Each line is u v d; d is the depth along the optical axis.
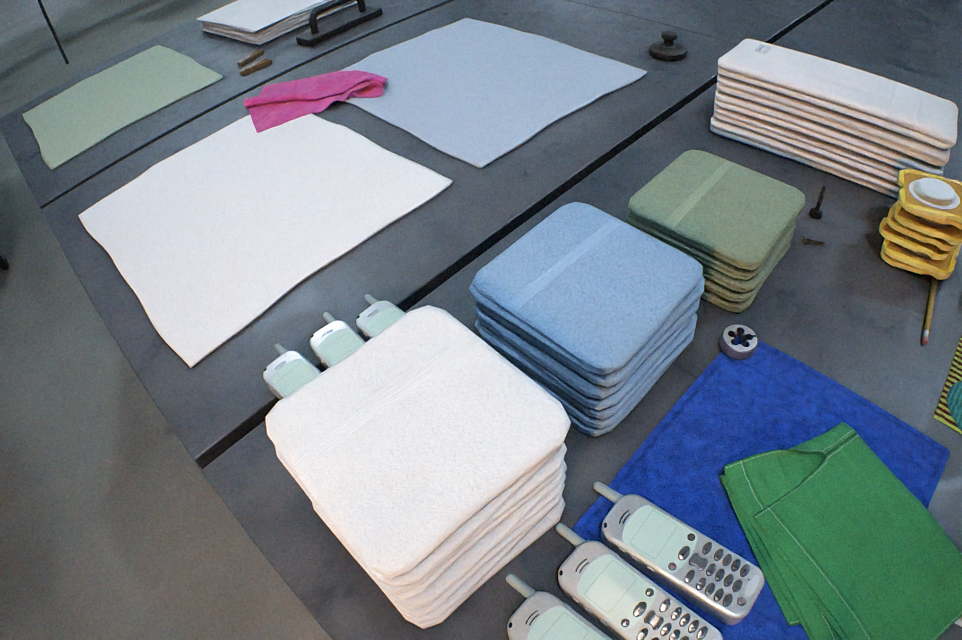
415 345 0.442
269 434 0.401
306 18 1.396
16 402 1.612
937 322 0.581
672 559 0.424
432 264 0.716
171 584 1.202
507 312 0.513
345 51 1.234
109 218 0.868
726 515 0.465
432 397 0.409
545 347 0.499
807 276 0.648
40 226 2.316
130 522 1.314
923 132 0.652
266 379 0.586
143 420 1.530
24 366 1.719
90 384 1.638
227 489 0.527
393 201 0.805
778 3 1.294
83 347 1.752
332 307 0.681
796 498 0.458
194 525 1.303
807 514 0.447
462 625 0.430
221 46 1.385
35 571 1.223
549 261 0.538
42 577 1.212
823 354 0.570
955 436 0.485
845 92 0.716
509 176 0.829
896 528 0.425
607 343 0.468
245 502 0.517
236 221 0.816
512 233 0.742
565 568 0.432
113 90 1.284
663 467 0.503
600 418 0.509
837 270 0.650
